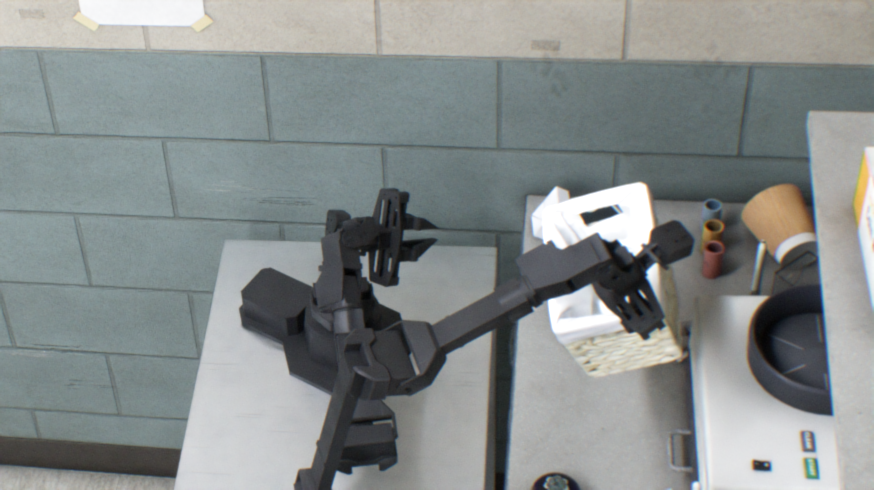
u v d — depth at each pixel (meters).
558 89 2.916
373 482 2.707
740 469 2.390
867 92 2.803
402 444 2.752
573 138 2.985
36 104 3.165
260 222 3.272
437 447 2.739
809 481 2.362
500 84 2.932
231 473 2.754
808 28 2.738
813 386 2.469
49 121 3.189
